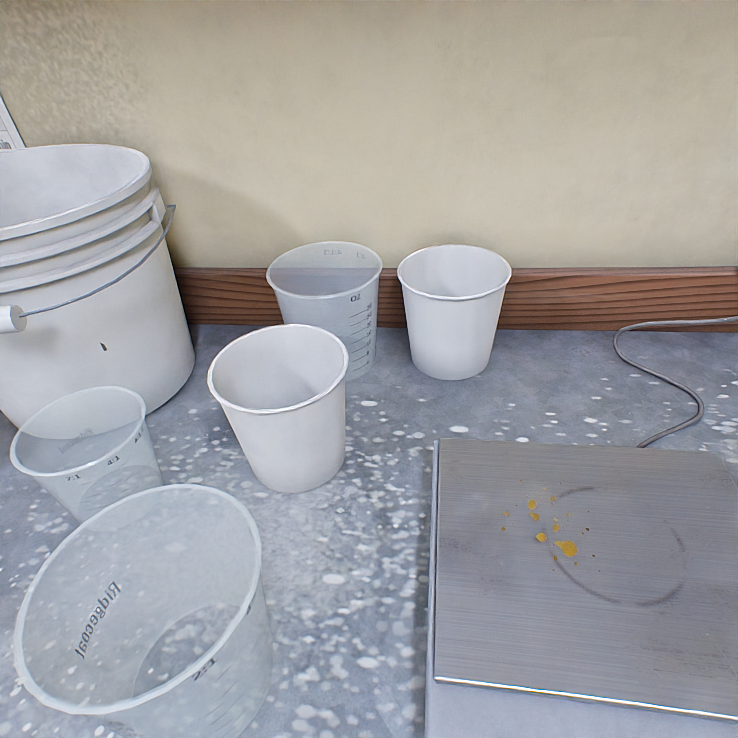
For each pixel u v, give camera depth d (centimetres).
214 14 51.6
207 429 55.6
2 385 50.4
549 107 52.9
